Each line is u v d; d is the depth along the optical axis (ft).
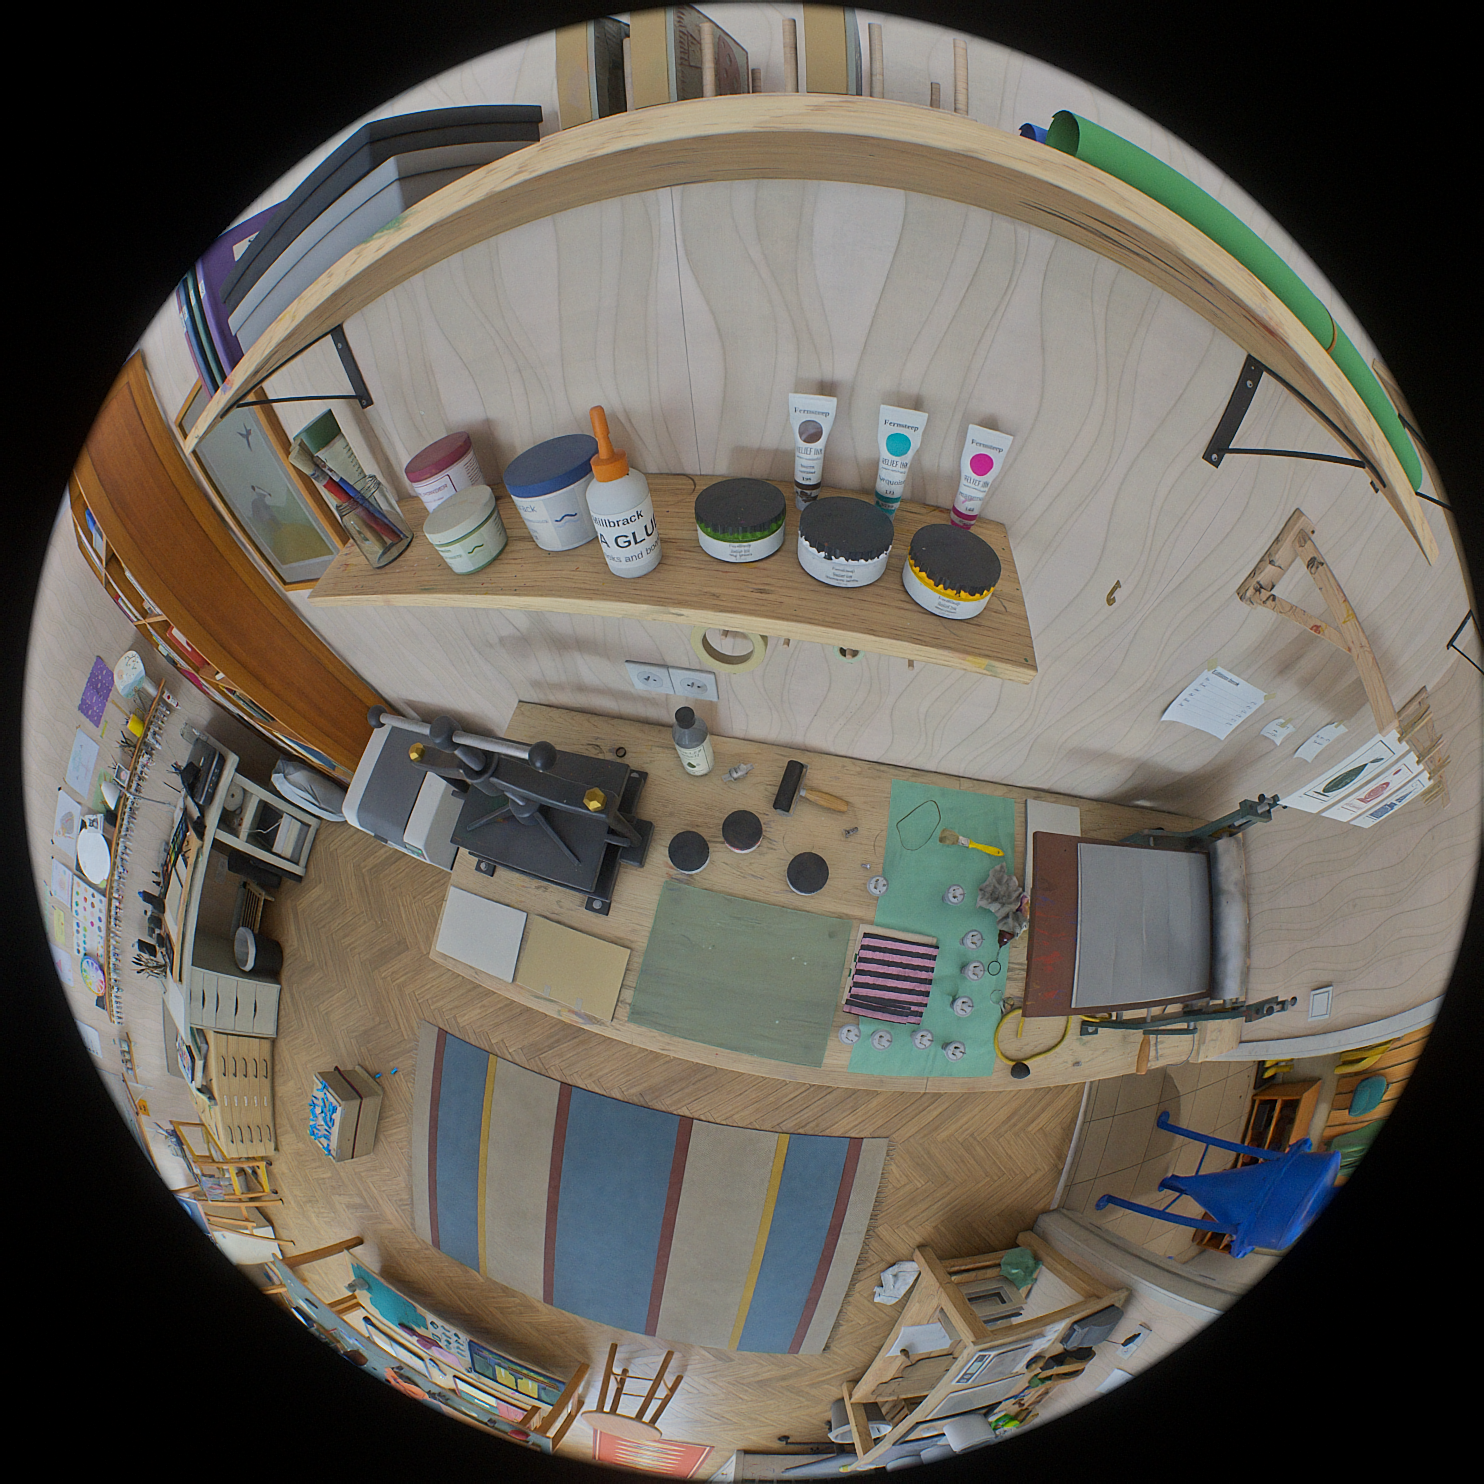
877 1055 2.256
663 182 0.449
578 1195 3.536
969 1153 3.735
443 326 0.852
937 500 1.329
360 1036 4.228
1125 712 1.979
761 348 0.985
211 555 1.506
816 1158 3.885
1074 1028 2.187
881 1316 2.423
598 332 0.959
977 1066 2.163
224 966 3.188
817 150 0.240
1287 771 1.807
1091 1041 2.121
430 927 5.142
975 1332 1.140
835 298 0.806
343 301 0.373
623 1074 4.418
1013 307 0.676
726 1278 2.963
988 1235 3.001
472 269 0.677
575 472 1.051
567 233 0.631
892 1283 2.715
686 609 1.134
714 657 2.091
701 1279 2.943
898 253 0.642
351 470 1.175
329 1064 3.865
